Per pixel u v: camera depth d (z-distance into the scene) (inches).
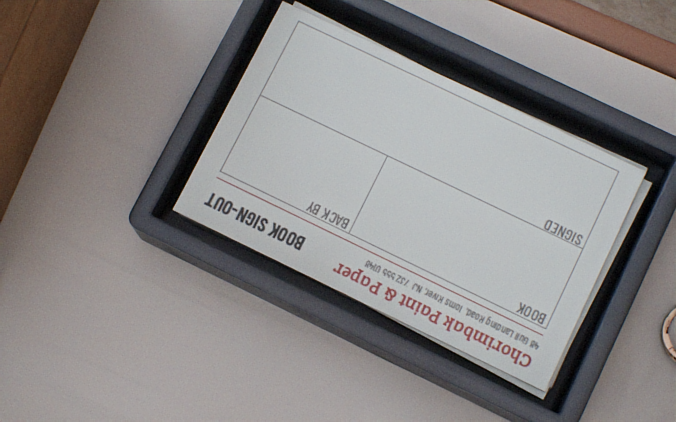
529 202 18.41
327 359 18.65
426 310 18.12
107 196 19.11
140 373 18.62
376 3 18.74
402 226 18.35
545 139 18.58
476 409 18.50
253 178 18.49
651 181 18.92
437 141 18.58
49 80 18.79
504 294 18.16
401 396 18.54
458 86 18.73
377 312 18.57
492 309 18.12
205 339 18.71
